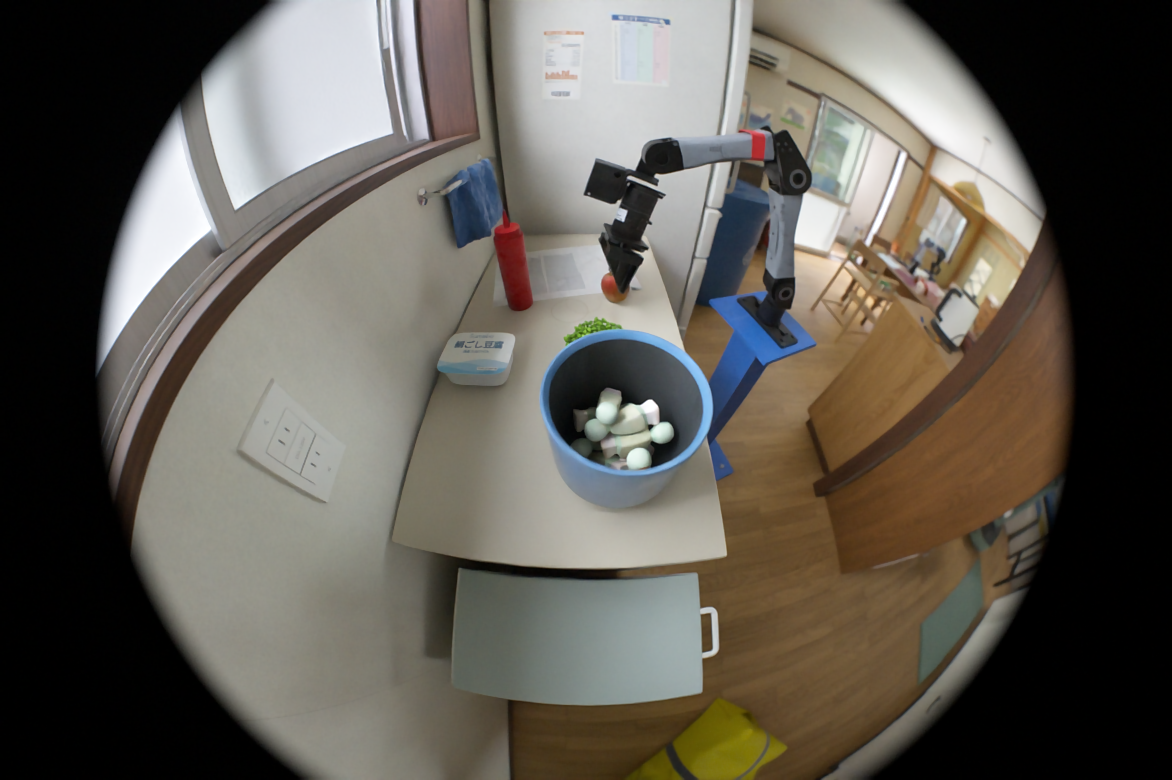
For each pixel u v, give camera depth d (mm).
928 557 687
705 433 229
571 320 560
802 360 1672
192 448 65
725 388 822
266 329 143
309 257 182
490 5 285
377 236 284
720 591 888
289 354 173
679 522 328
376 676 174
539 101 535
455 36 289
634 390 372
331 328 228
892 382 742
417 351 415
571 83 496
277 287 149
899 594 636
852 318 1597
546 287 632
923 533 457
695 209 779
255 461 124
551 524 329
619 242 490
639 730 528
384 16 147
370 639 199
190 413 67
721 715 472
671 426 314
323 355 219
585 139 627
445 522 321
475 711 366
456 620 327
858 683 409
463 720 303
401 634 261
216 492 80
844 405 1035
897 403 711
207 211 80
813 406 1274
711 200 751
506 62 435
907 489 594
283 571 124
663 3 288
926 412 526
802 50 1005
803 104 1496
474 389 456
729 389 804
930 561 665
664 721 547
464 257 571
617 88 506
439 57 324
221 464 90
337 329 238
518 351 509
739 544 1005
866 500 804
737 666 666
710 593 888
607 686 270
